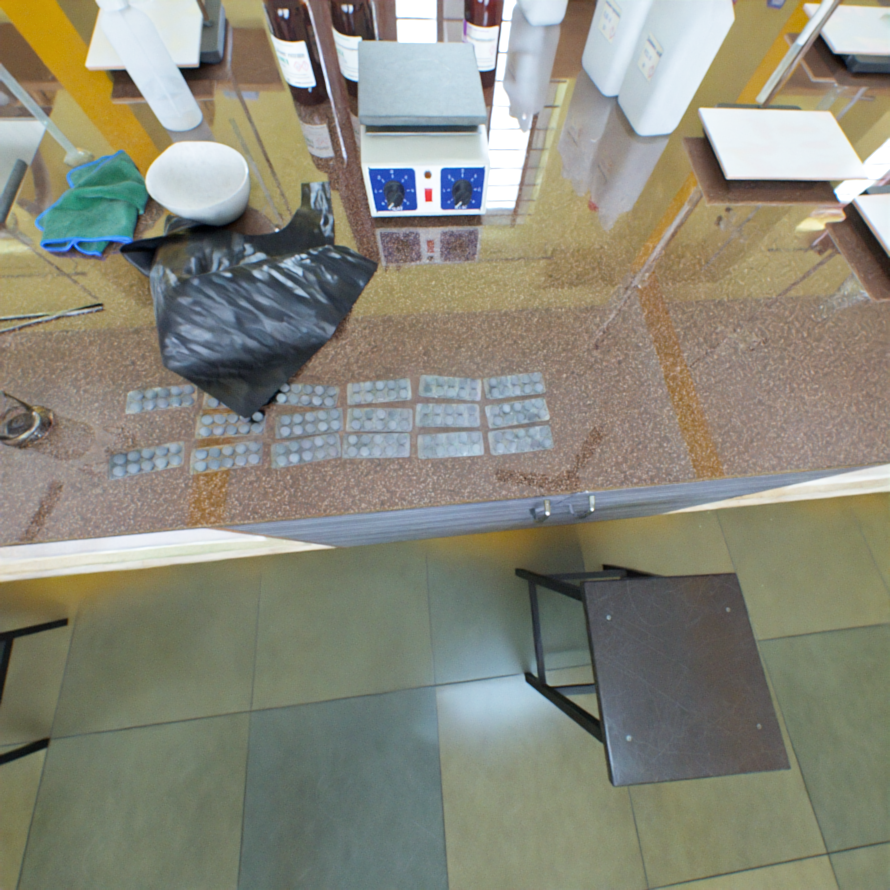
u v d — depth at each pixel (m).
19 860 0.975
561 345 0.549
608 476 0.484
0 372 0.483
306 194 0.617
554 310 0.570
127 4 0.525
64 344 0.502
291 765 1.075
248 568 1.246
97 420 0.469
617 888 1.027
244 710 1.113
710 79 0.805
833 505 1.447
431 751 1.106
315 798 1.054
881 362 0.574
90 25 0.740
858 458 0.515
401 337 0.537
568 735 1.140
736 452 0.507
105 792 1.031
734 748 0.628
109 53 0.669
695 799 1.105
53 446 0.455
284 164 0.641
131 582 1.211
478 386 0.517
